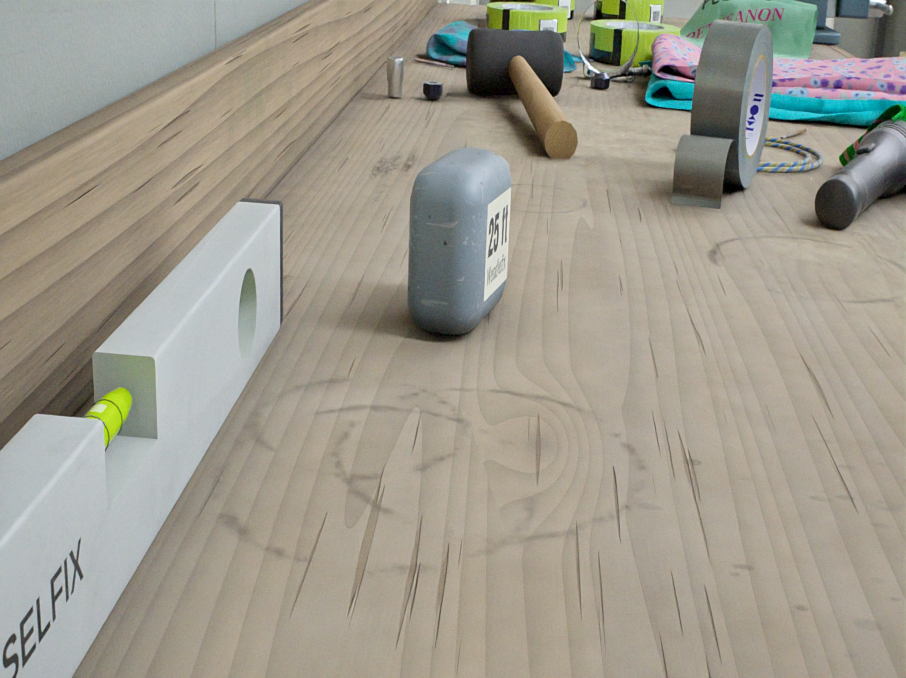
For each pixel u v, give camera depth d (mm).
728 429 509
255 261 528
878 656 363
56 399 464
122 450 390
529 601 380
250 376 531
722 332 619
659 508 441
